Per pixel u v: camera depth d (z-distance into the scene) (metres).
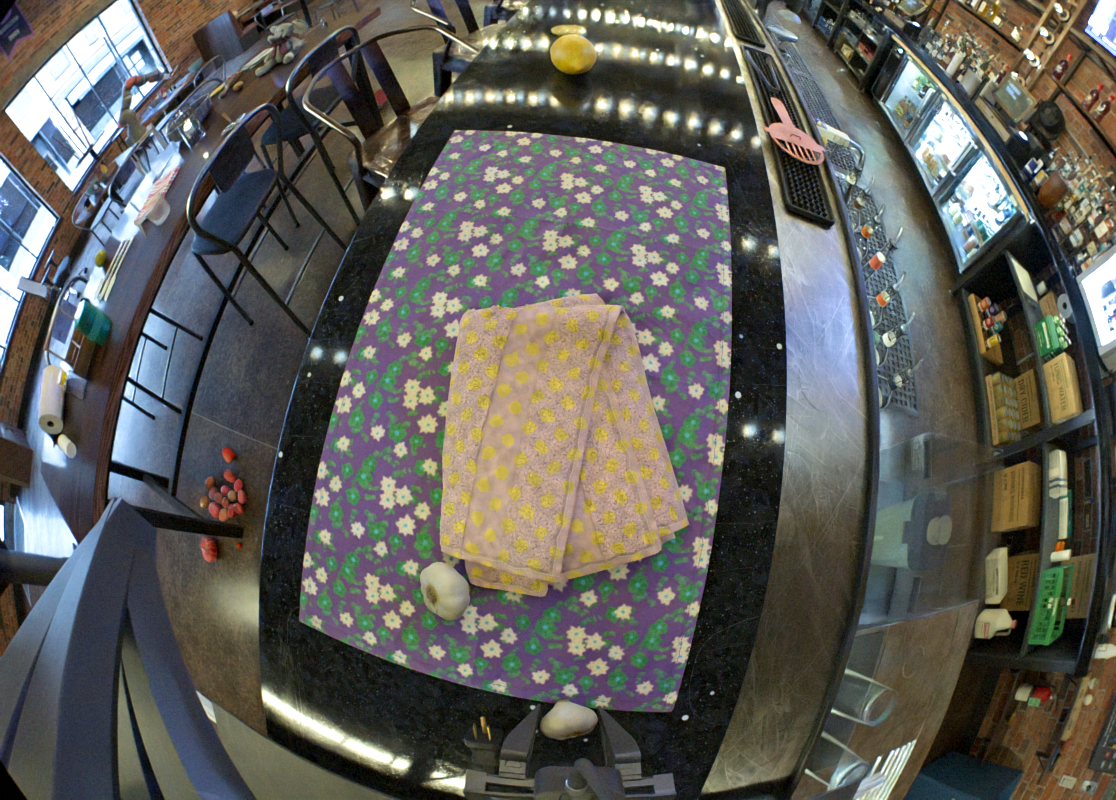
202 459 1.359
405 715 0.289
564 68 0.522
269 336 1.549
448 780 0.264
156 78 1.248
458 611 0.297
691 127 0.517
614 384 0.372
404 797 0.248
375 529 0.347
